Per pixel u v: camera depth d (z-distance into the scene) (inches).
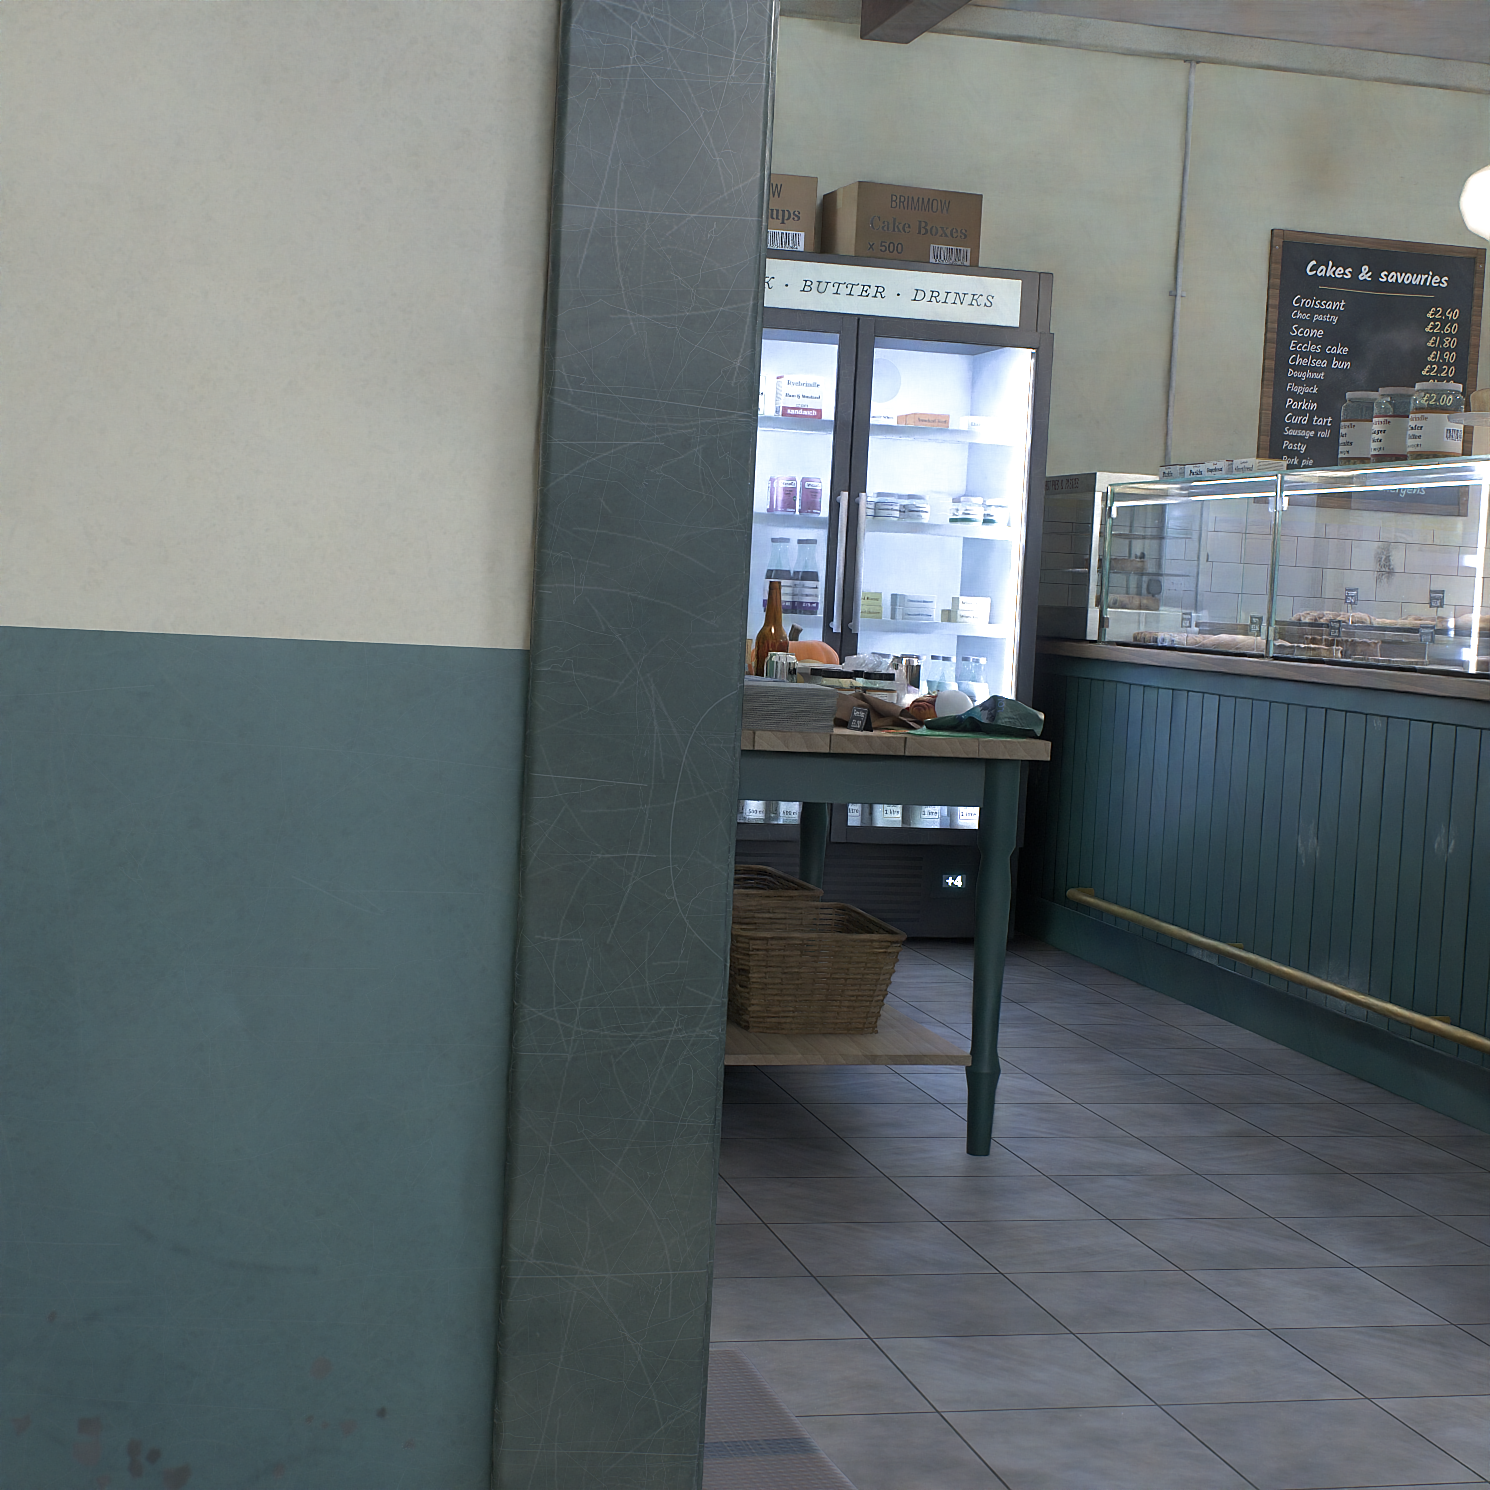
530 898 38.01
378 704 37.77
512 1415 38.56
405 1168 38.42
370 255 37.22
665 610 38.16
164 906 37.24
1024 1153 179.41
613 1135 38.60
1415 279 319.41
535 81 37.61
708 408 38.08
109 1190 37.36
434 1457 38.88
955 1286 143.70
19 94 35.86
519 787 38.39
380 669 37.73
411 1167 38.44
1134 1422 121.32
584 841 38.13
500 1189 38.80
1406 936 208.57
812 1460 112.87
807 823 224.30
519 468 38.01
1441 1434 121.93
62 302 36.22
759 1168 170.46
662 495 38.01
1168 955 256.21
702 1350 39.27
